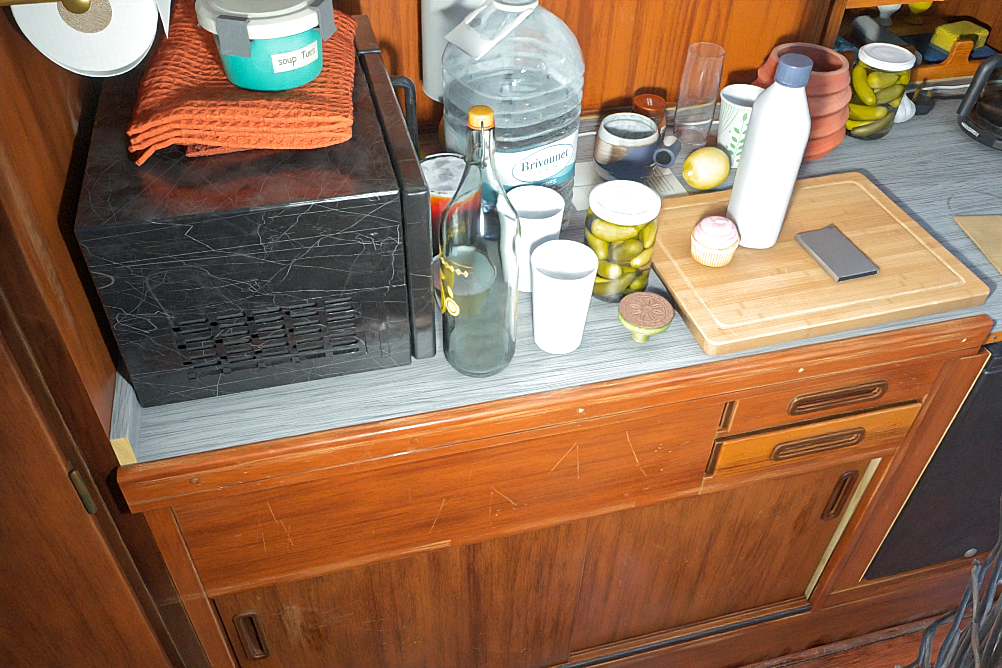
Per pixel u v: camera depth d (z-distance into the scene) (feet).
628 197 3.270
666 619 4.851
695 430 3.519
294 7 2.640
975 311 3.502
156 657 3.453
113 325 2.674
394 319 2.962
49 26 2.309
